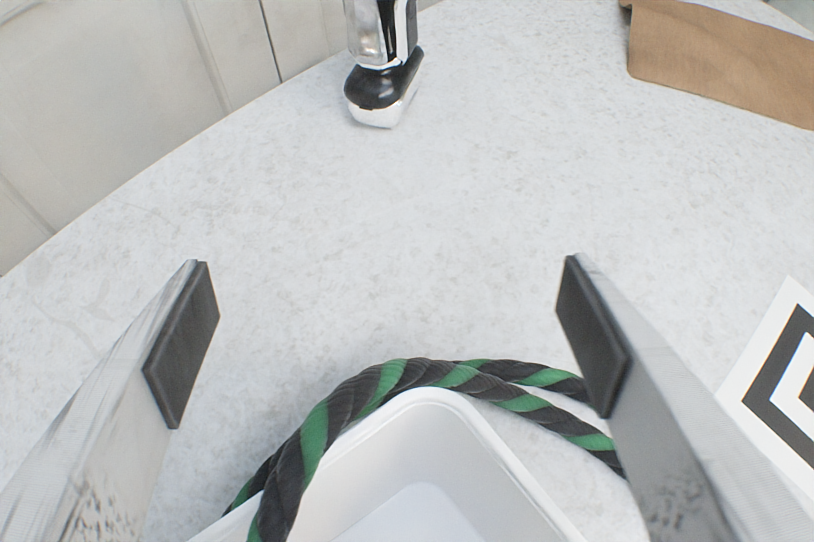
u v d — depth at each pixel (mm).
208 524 183
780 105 305
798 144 288
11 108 330
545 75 311
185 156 279
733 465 54
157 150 476
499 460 134
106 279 239
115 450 61
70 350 219
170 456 197
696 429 60
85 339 222
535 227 252
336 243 248
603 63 320
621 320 81
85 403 62
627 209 258
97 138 413
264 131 287
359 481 157
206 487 191
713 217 256
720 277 238
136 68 397
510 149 278
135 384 69
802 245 248
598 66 318
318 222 254
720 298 232
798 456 191
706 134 288
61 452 54
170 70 426
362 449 141
